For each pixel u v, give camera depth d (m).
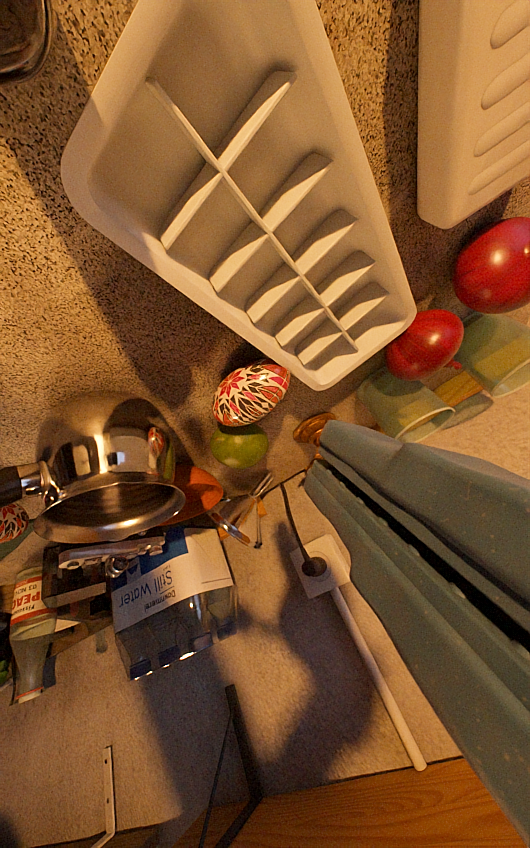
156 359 0.235
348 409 0.425
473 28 0.121
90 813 0.607
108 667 0.714
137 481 0.185
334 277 0.222
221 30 0.116
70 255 0.160
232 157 0.131
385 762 0.392
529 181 0.226
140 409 0.229
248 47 0.122
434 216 0.195
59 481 0.186
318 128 0.139
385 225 0.177
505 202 0.234
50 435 0.200
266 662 0.518
